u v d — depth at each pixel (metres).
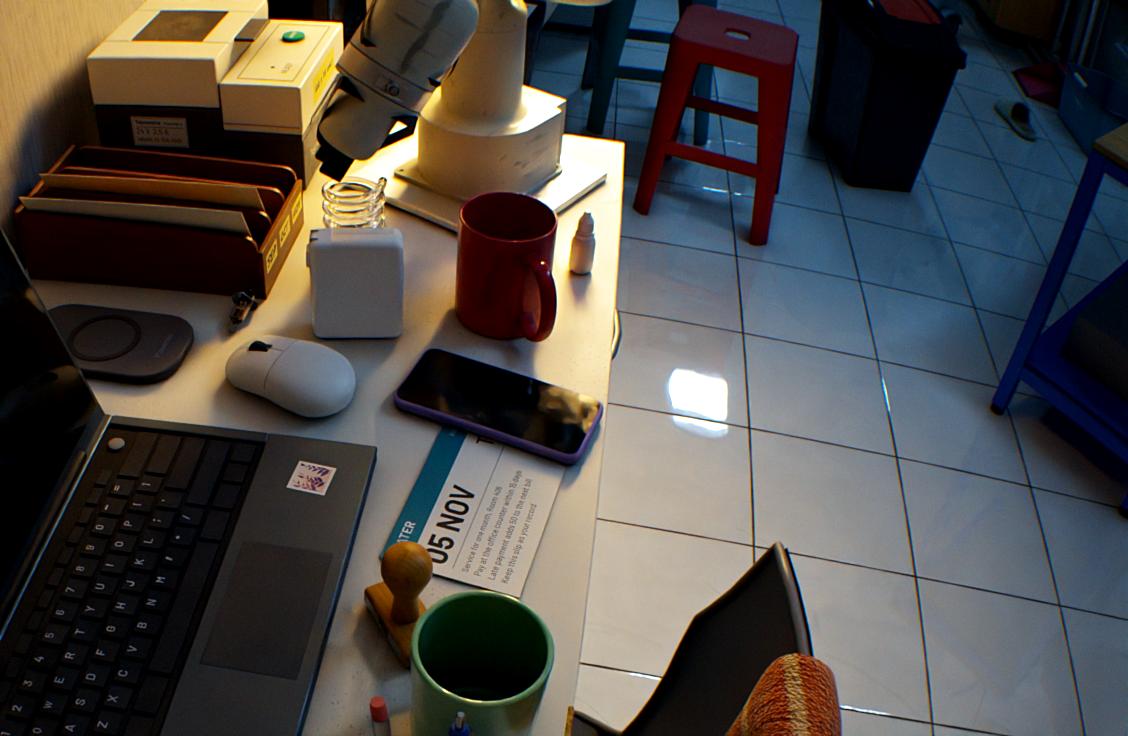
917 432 1.867
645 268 2.222
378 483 0.786
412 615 0.677
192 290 0.951
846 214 2.376
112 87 1.006
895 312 2.114
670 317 2.107
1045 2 3.093
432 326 0.903
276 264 0.948
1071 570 1.630
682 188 2.446
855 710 1.490
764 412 1.914
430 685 0.563
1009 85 3.010
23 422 0.729
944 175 2.532
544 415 0.806
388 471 0.793
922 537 1.698
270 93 0.972
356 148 0.792
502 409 0.812
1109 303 1.744
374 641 0.696
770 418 1.903
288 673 0.663
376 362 0.875
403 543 0.649
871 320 2.095
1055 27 3.150
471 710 0.556
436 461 0.795
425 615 0.591
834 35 2.388
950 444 1.844
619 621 1.624
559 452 0.781
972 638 1.555
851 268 2.222
